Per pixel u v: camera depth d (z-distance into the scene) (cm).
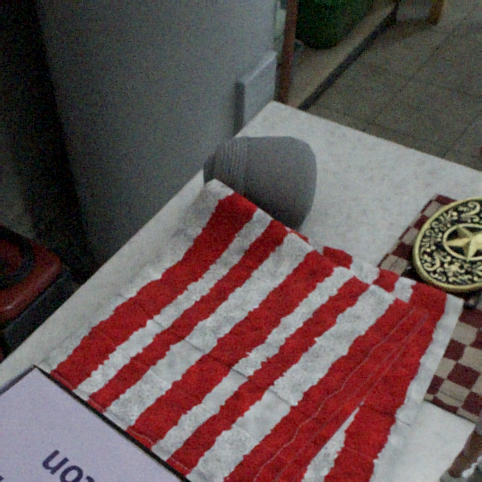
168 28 123.7
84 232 178.8
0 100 159.5
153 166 145.5
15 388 39.4
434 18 225.3
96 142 145.7
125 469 36.2
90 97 137.7
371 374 43.7
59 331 49.3
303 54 213.7
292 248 48.4
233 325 46.4
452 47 219.8
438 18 224.7
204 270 49.1
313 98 207.5
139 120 137.5
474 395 44.2
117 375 44.9
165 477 35.8
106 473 36.1
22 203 179.9
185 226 49.4
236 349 45.3
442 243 49.8
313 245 49.5
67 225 191.1
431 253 49.6
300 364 44.4
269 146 49.6
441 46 220.6
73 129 148.7
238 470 40.6
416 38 223.7
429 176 55.1
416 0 234.0
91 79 134.4
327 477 41.0
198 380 44.2
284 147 49.4
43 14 133.5
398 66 217.3
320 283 47.7
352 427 42.6
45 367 45.6
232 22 127.3
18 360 48.1
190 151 143.5
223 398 43.4
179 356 45.3
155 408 43.3
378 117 205.8
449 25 225.7
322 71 208.8
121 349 45.7
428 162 55.9
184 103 135.0
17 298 151.9
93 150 148.0
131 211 156.2
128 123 138.6
